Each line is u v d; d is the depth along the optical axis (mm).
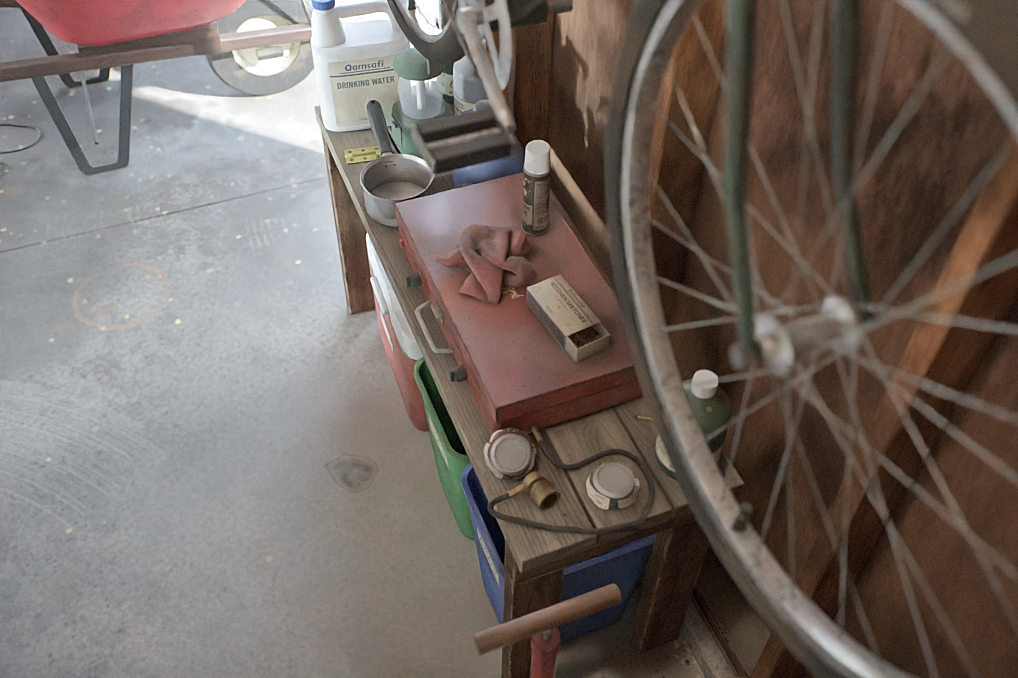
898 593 1470
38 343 2492
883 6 1170
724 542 1047
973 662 1346
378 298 2212
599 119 2022
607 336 1553
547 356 1568
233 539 2135
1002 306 1096
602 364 1559
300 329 2540
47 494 2201
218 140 3050
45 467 2248
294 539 2137
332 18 1934
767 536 1819
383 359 2478
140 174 2935
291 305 2595
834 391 1485
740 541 993
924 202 1194
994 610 1276
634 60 904
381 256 1868
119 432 2316
